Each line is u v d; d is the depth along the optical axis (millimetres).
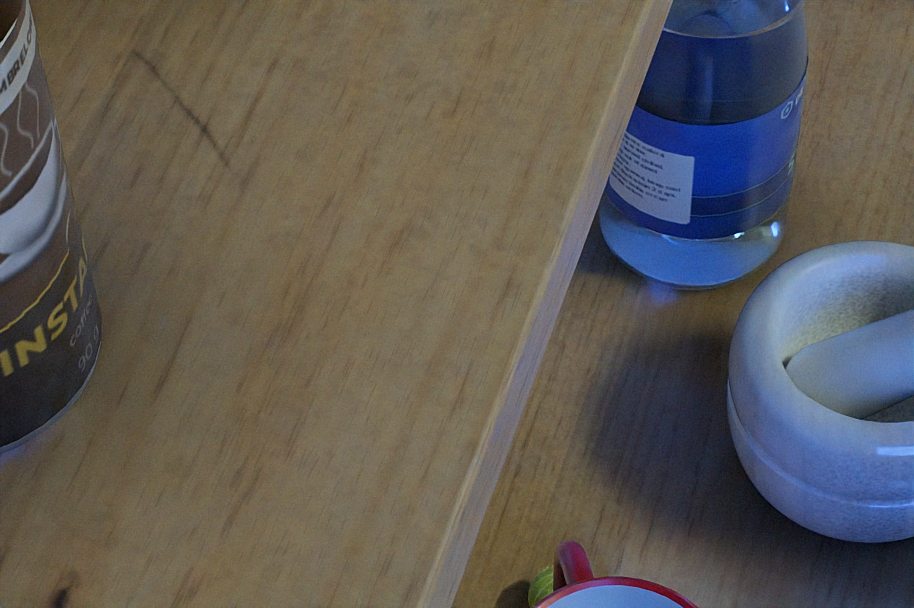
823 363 950
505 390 450
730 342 957
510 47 511
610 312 1059
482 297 465
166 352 458
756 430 933
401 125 496
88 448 443
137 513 433
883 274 967
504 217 479
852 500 927
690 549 975
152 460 441
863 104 1140
